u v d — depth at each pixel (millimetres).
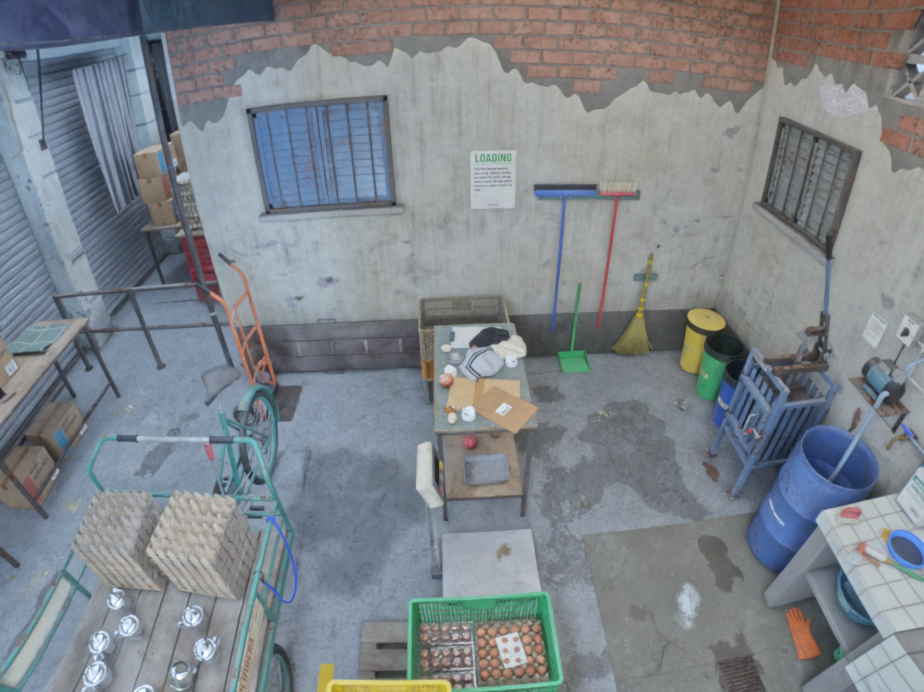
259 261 3466
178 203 3040
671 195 3312
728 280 3651
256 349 3823
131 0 1197
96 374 3958
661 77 2834
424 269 3578
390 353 3887
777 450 2663
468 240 3462
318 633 2248
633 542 2650
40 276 3634
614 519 2792
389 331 3807
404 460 3213
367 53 2708
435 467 2016
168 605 1751
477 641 1962
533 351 4055
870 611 1481
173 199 4351
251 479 2701
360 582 2498
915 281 1851
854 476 2209
